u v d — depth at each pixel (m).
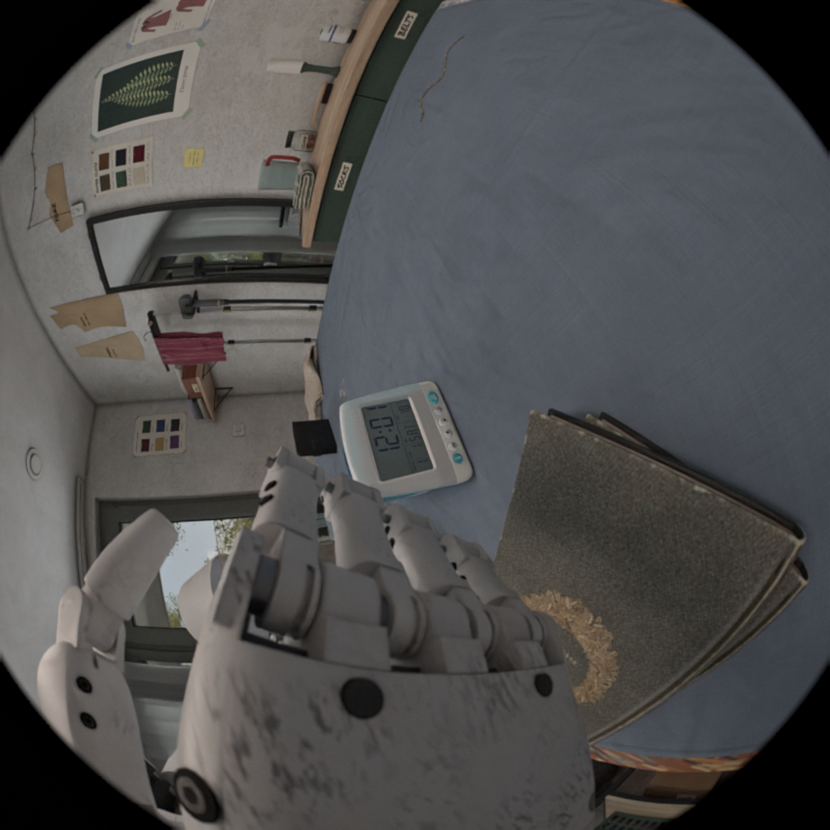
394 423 0.242
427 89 0.229
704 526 0.062
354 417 0.238
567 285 0.142
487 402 0.211
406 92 0.279
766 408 0.058
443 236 0.243
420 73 0.239
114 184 0.487
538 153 0.136
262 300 1.166
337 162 0.523
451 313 0.243
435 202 0.248
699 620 0.054
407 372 0.323
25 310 0.501
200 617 0.320
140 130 0.383
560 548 0.119
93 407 1.338
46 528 0.616
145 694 0.618
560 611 0.115
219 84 0.404
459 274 0.228
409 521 0.087
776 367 0.053
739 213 0.051
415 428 0.242
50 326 0.726
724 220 0.059
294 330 1.591
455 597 0.059
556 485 0.122
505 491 0.197
